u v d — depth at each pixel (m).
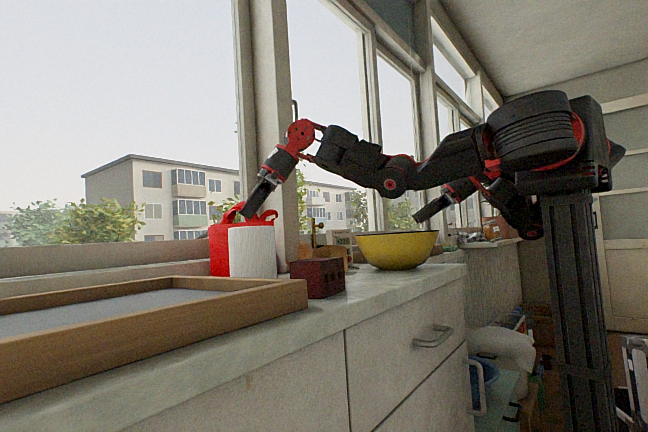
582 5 2.327
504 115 0.486
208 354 0.258
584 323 0.569
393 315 0.524
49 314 0.381
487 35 2.596
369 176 0.616
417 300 0.600
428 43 1.871
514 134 0.479
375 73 1.411
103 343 0.233
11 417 0.177
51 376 0.210
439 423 0.631
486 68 3.124
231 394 0.283
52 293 0.438
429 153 1.860
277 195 0.861
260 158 0.902
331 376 0.390
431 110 1.856
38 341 0.206
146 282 0.529
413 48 1.889
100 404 0.200
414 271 0.716
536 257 3.648
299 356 0.351
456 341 0.747
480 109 2.839
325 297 0.457
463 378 0.762
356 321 0.419
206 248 0.765
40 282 0.490
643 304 3.096
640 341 1.433
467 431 0.751
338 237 0.918
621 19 2.522
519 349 1.577
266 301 0.351
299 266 0.468
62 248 0.558
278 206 0.859
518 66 3.129
